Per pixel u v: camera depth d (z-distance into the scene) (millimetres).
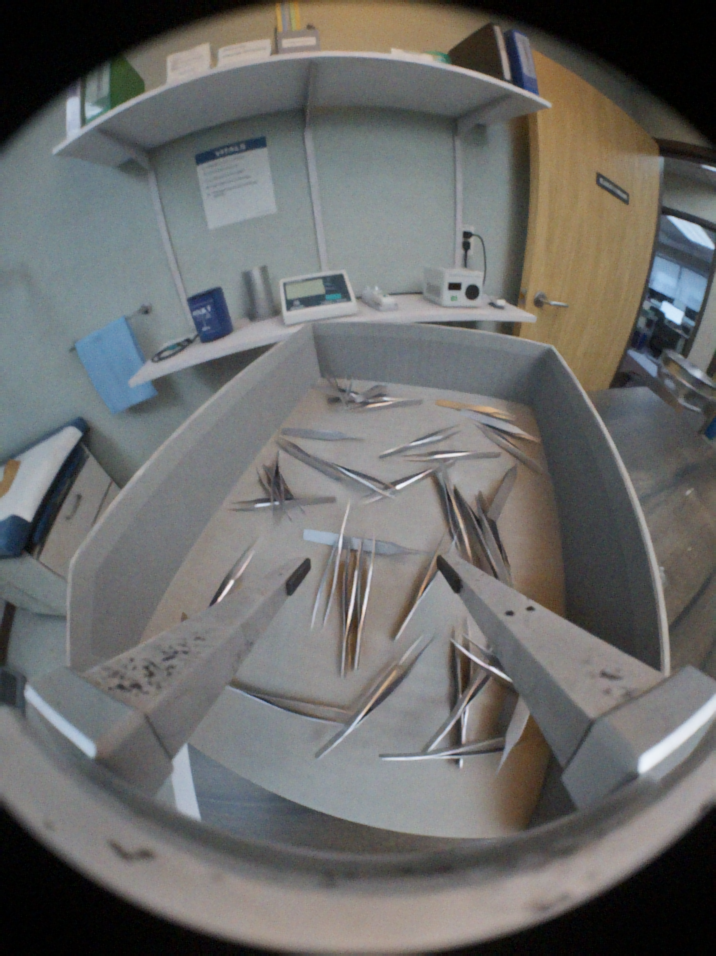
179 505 152
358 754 85
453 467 200
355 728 94
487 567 139
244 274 610
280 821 114
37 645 755
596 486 118
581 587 110
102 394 745
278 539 169
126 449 1030
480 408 238
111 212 369
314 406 271
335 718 98
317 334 270
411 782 72
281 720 97
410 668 110
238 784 140
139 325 690
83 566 89
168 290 645
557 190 420
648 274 649
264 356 206
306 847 93
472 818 52
